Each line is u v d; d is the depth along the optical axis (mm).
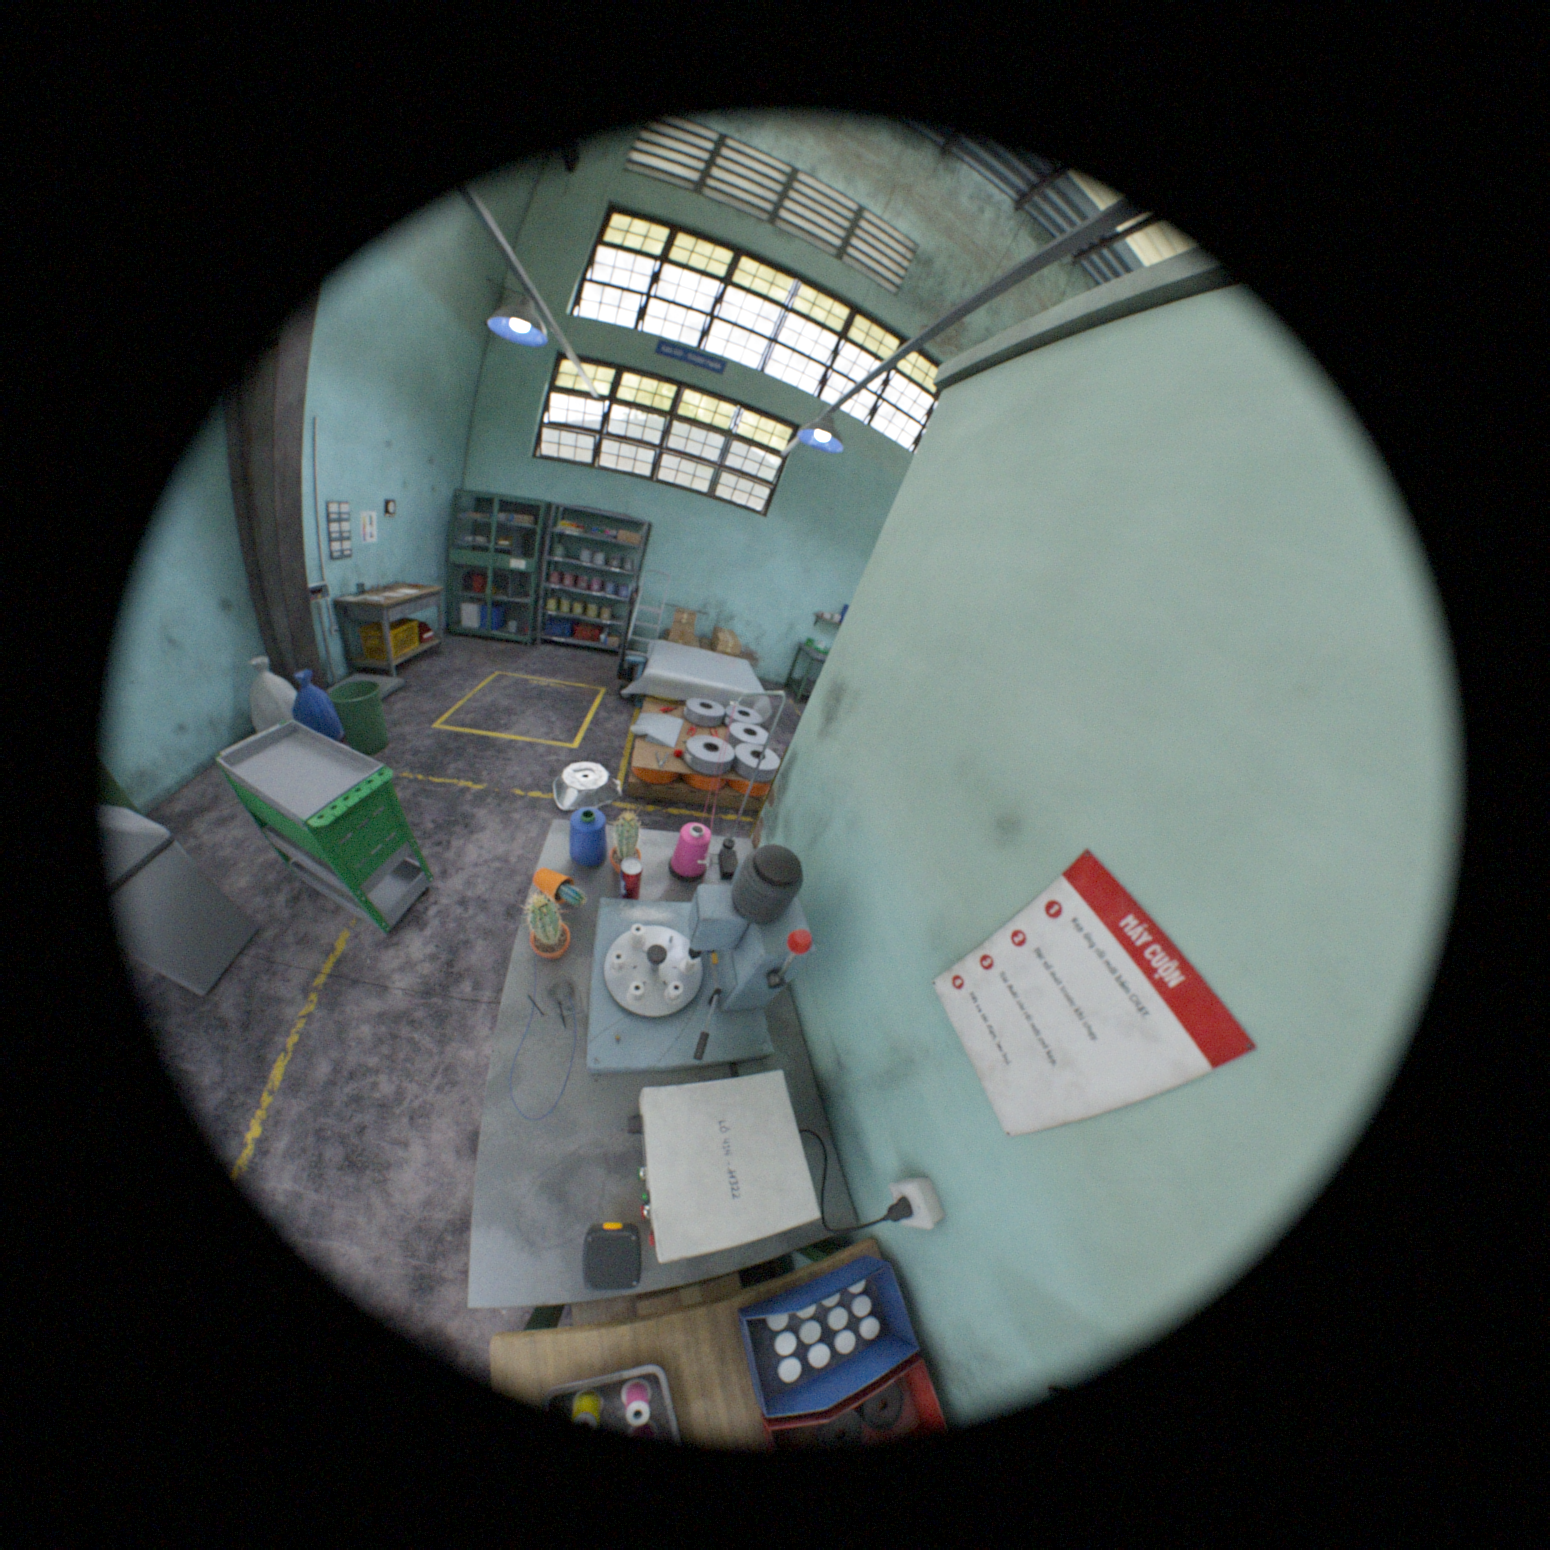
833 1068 596
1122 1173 144
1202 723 192
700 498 3686
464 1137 597
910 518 615
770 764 2547
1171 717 219
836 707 828
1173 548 200
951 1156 308
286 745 690
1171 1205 96
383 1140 452
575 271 1456
